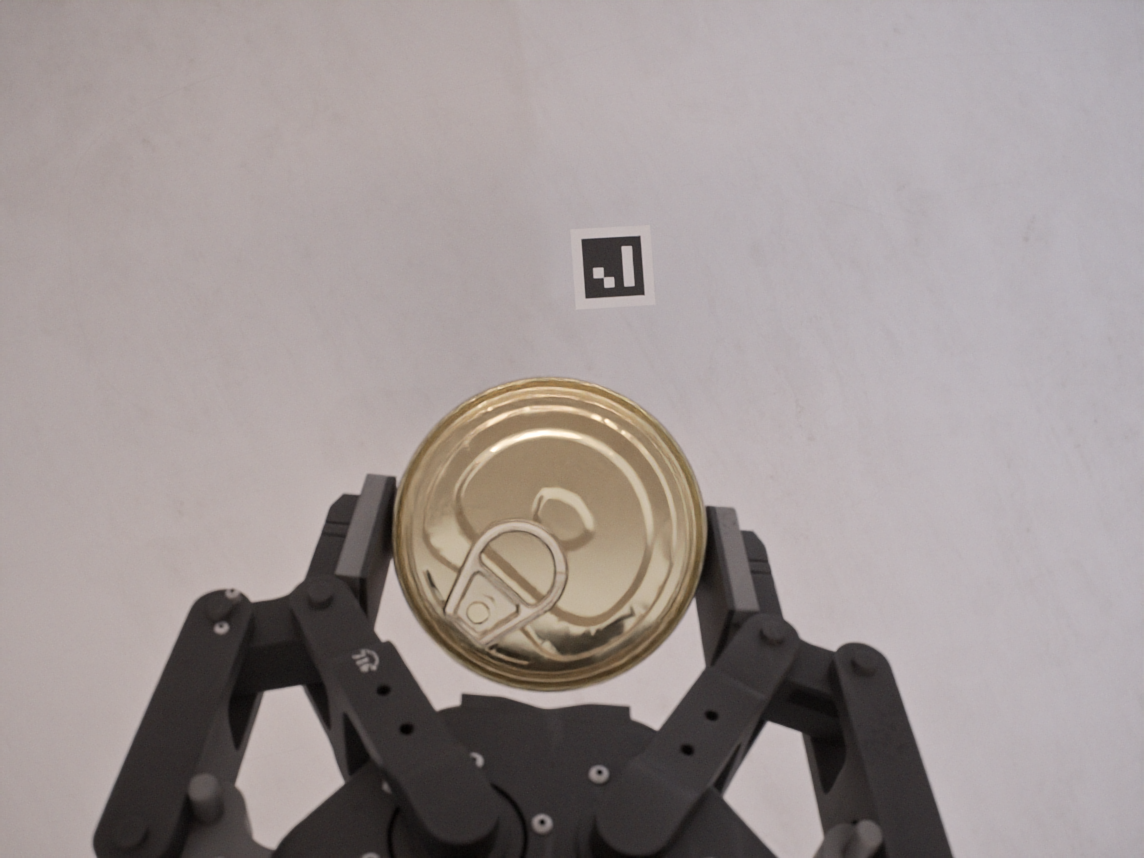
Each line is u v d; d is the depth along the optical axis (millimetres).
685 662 483
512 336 469
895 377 483
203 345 458
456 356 467
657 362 474
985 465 489
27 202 448
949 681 494
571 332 471
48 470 455
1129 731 504
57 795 463
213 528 463
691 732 145
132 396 457
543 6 462
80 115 448
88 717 462
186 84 451
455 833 122
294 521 465
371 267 462
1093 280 489
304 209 459
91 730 463
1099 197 487
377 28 457
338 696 148
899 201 479
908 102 477
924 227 481
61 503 457
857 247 479
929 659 492
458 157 463
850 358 481
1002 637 495
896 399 484
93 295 453
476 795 128
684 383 476
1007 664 496
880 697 162
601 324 471
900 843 136
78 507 457
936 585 490
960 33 478
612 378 473
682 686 483
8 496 454
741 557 193
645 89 467
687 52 468
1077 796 503
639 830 126
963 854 500
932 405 485
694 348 475
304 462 464
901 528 487
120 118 450
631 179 469
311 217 459
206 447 461
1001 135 482
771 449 480
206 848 129
